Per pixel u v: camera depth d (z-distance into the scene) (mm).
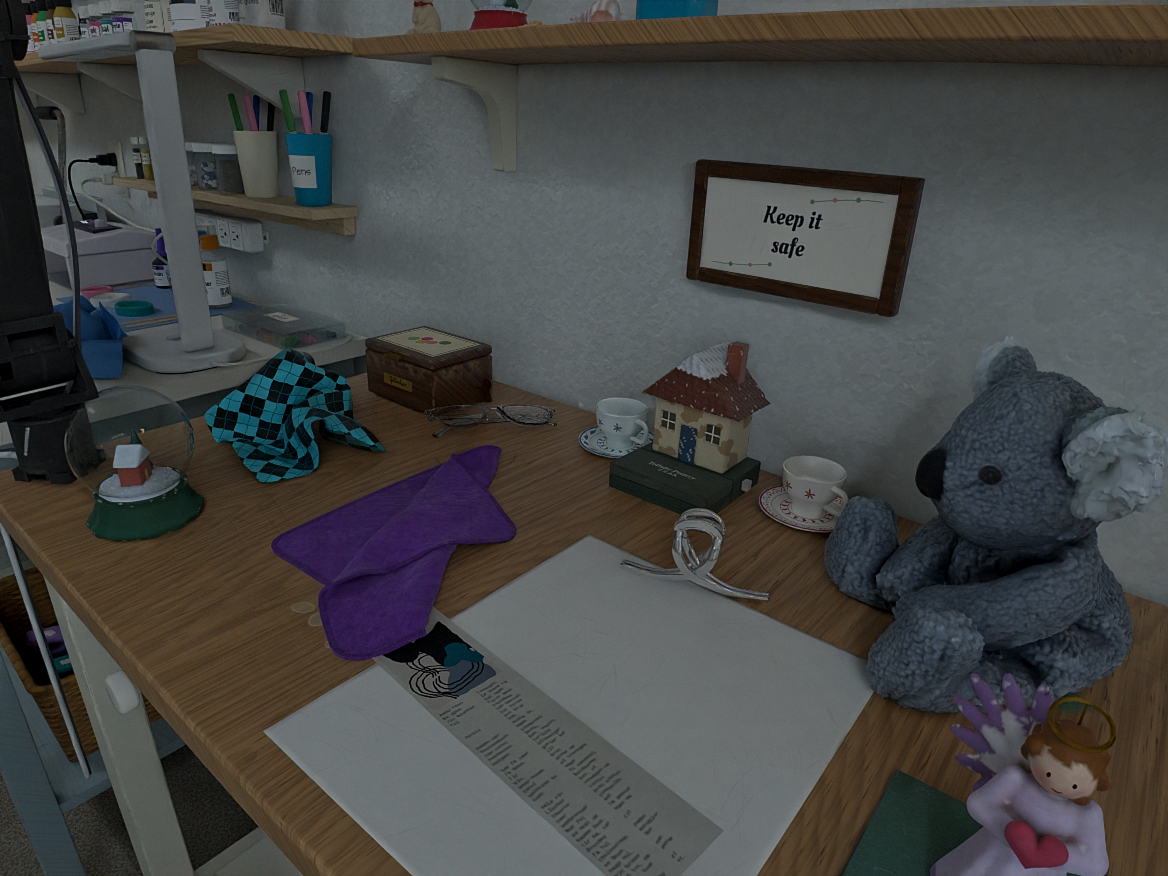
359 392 857
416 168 920
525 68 768
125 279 1326
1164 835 339
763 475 697
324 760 365
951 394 592
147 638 442
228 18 945
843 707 416
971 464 403
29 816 890
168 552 530
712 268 684
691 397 626
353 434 676
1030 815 265
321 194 994
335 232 1037
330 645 443
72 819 1139
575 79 733
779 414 698
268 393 704
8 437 743
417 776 359
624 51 589
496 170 811
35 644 1113
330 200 1012
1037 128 502
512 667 436
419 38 678
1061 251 514
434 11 738
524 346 890
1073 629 419
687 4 547
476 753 374
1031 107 500
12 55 514
